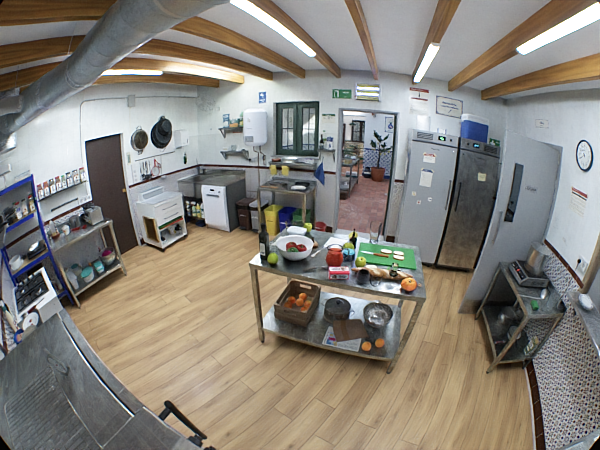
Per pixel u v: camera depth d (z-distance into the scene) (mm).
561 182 1182
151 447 185
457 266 2837
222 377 1572
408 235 2972
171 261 3151
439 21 868
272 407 1356
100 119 2295
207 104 3935
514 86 1414
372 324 1800
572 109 753
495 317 1739
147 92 2965
